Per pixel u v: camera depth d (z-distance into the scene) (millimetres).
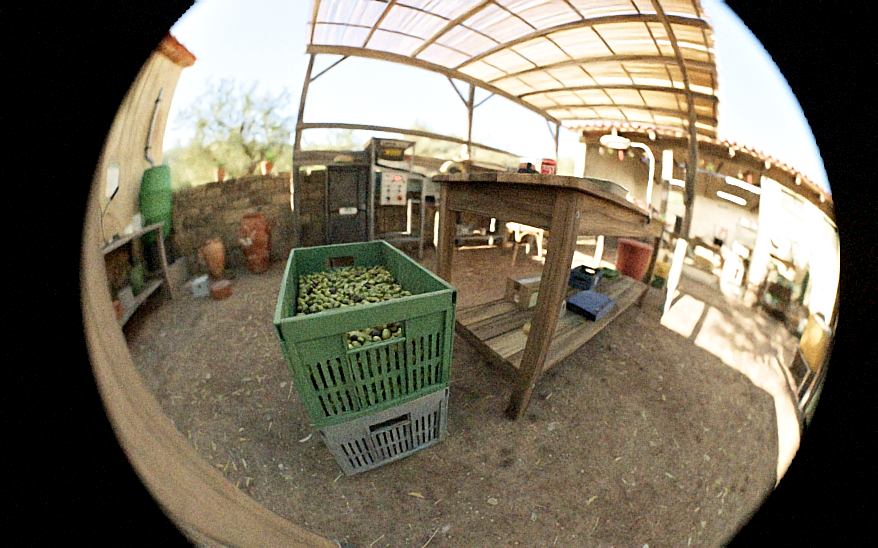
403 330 458
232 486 83
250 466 381
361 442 490
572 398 894
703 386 786
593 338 1367
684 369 969
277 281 1768
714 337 1252
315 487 424
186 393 466
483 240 4007
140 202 597
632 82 1691
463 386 965
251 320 1154
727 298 2297
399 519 398
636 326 1514
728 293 2570
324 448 572
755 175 2181
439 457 629
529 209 647
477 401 887
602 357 1172
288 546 85
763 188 1428
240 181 1692
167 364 510
